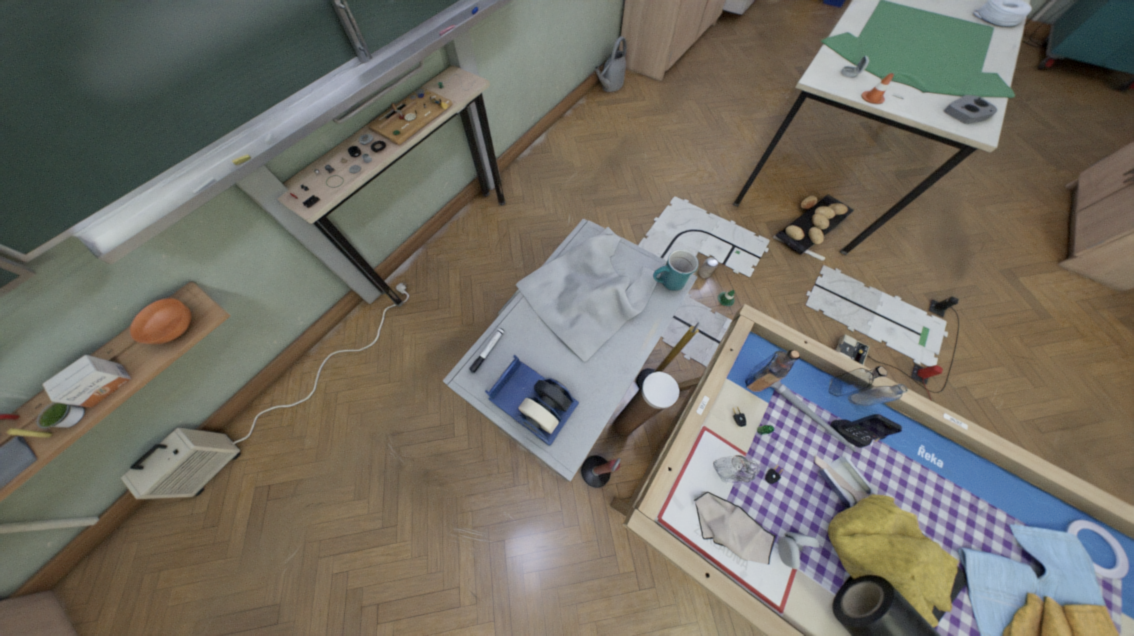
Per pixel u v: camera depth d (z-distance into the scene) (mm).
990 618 699
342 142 1325
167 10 786
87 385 946
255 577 1306
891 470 825
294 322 1586
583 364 890
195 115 909
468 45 1506
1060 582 705
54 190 786
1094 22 2323
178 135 903
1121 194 1740
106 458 1243
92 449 1193
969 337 1680
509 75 1891
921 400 856
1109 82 2547
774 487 814
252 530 1375
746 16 3063
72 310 979
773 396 908
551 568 1301
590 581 1281
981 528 770
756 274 1864
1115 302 1749
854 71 1459
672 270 907
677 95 2575
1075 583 710
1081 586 711
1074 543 743
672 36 2389
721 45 2864
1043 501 790
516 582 1284
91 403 977
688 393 1430
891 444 851
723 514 775
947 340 1676
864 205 2065
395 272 1914
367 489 1433
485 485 1431
